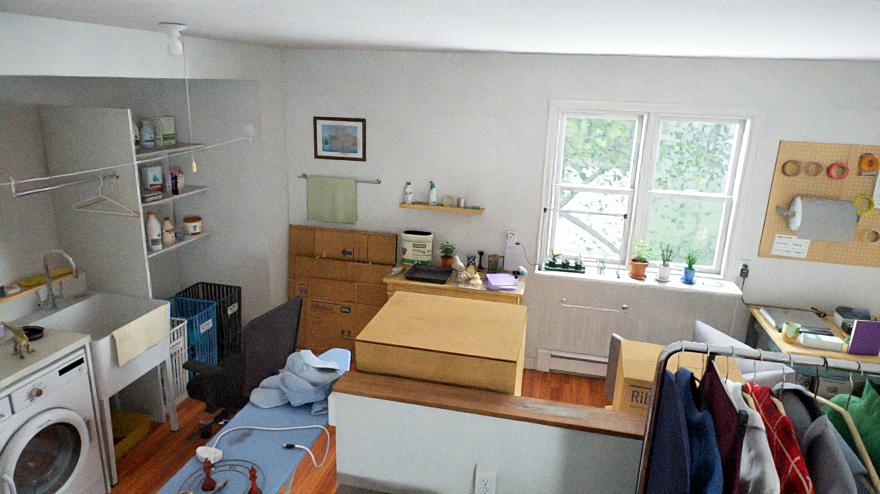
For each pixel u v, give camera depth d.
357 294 4.360
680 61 3.590
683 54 3.251
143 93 3.915
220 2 1.613
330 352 2.677
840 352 3.169
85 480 2.773
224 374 3.244
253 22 2.191
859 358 3.105
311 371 2.241
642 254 3.782
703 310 3.963
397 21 1.968
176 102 4.080
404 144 4.140
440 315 2.298
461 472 1.951
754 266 3.810
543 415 1.837
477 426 1.890
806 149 3.533
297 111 4.261
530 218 4.071
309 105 4.227
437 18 1.831
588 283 4.099
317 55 4.113
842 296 3.735
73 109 3.092
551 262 3.968
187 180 4.229
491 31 2.224
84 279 3.373
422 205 4.069
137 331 2.969
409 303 2.412
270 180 4.162
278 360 3.192
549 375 4.282
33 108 3.122
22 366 2.394
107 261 3.310
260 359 3.033
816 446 1.285
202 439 3.394
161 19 2.198
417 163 4.155
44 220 3.252
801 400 1.448
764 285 3.828
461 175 4.103
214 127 4.064
